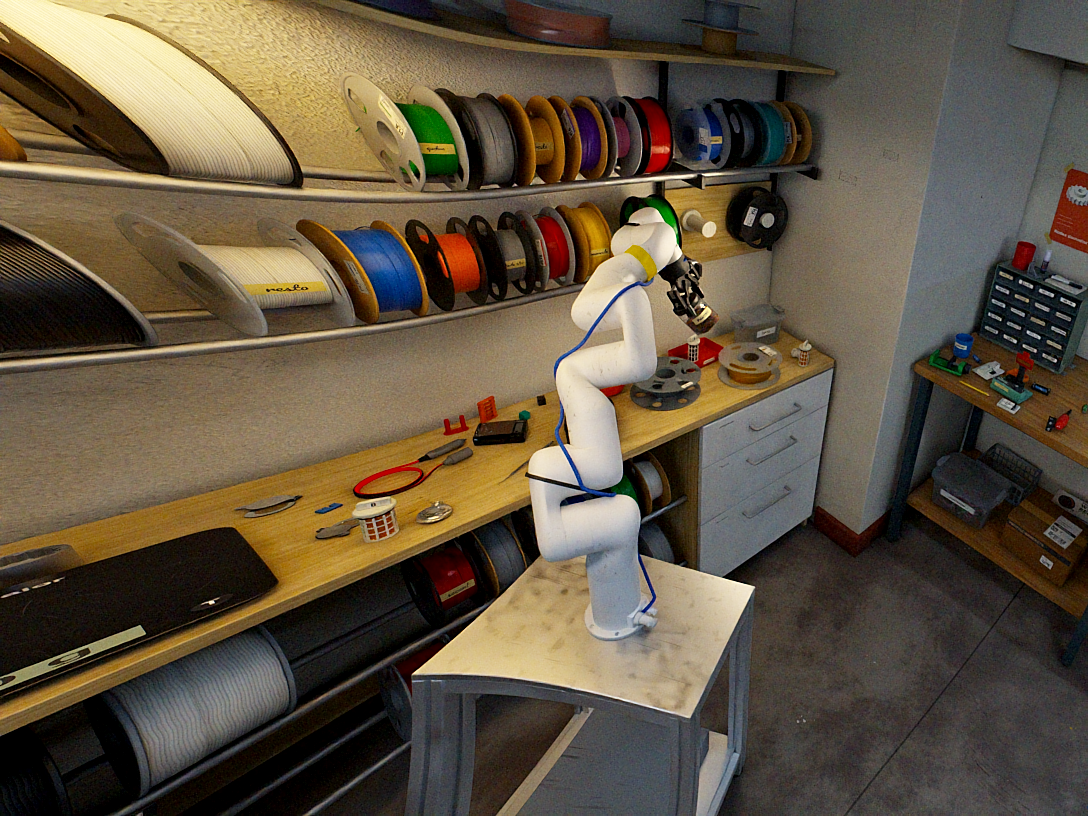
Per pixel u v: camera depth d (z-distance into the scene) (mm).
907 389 2265
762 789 1638
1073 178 2357
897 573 2440
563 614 1166
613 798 1371
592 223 1453
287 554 1182
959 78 1730
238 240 1173
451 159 1144
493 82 1302
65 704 1063
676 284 1505
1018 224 2507
